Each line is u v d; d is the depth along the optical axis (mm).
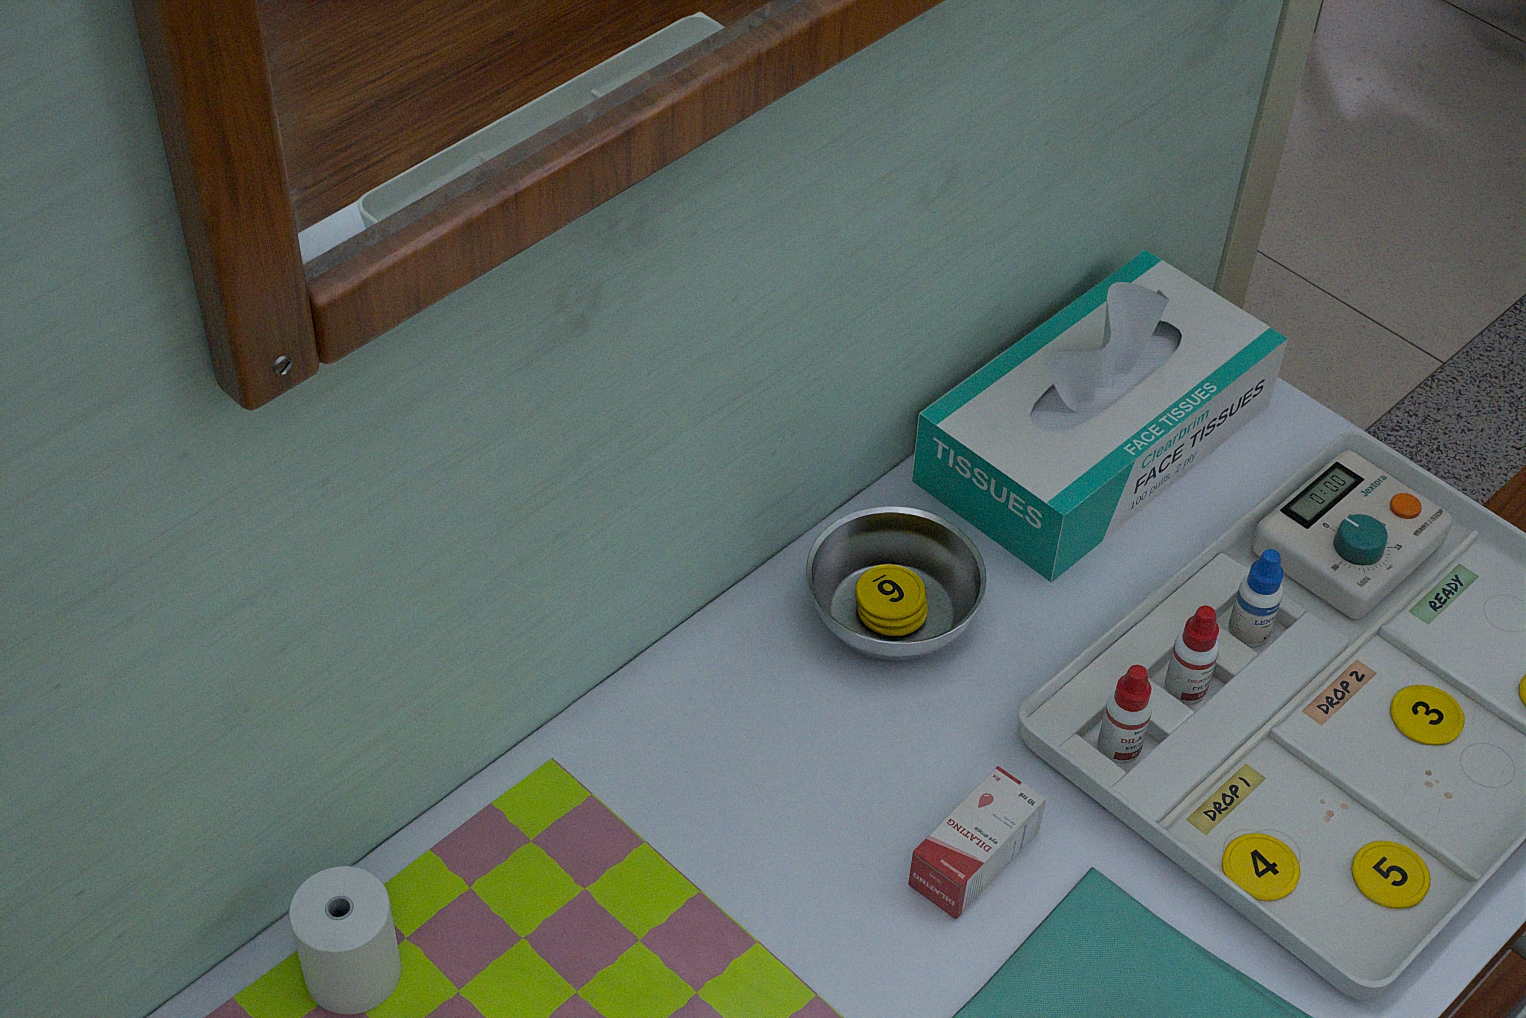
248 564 887
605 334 978
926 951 1048
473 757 1103
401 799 1075
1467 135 2764
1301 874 1078
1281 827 1096
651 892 1066
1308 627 1167
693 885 1069
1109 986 1033
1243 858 1079
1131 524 1235
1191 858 1062
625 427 1033
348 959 981
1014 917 1062
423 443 926
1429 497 1238
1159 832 1071
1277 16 1297
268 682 942
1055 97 1156
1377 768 1121
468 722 1080
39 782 868
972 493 1215
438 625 1012
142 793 921
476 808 1097
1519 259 2609
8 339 729
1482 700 1147
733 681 1154
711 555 1164
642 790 1106
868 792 1109
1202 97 1285
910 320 1178
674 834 1089
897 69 1030
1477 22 2927
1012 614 1189
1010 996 1025
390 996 1024
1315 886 1073
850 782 1113
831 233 1070
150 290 763
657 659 1162
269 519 880
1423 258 2606
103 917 950
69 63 684
